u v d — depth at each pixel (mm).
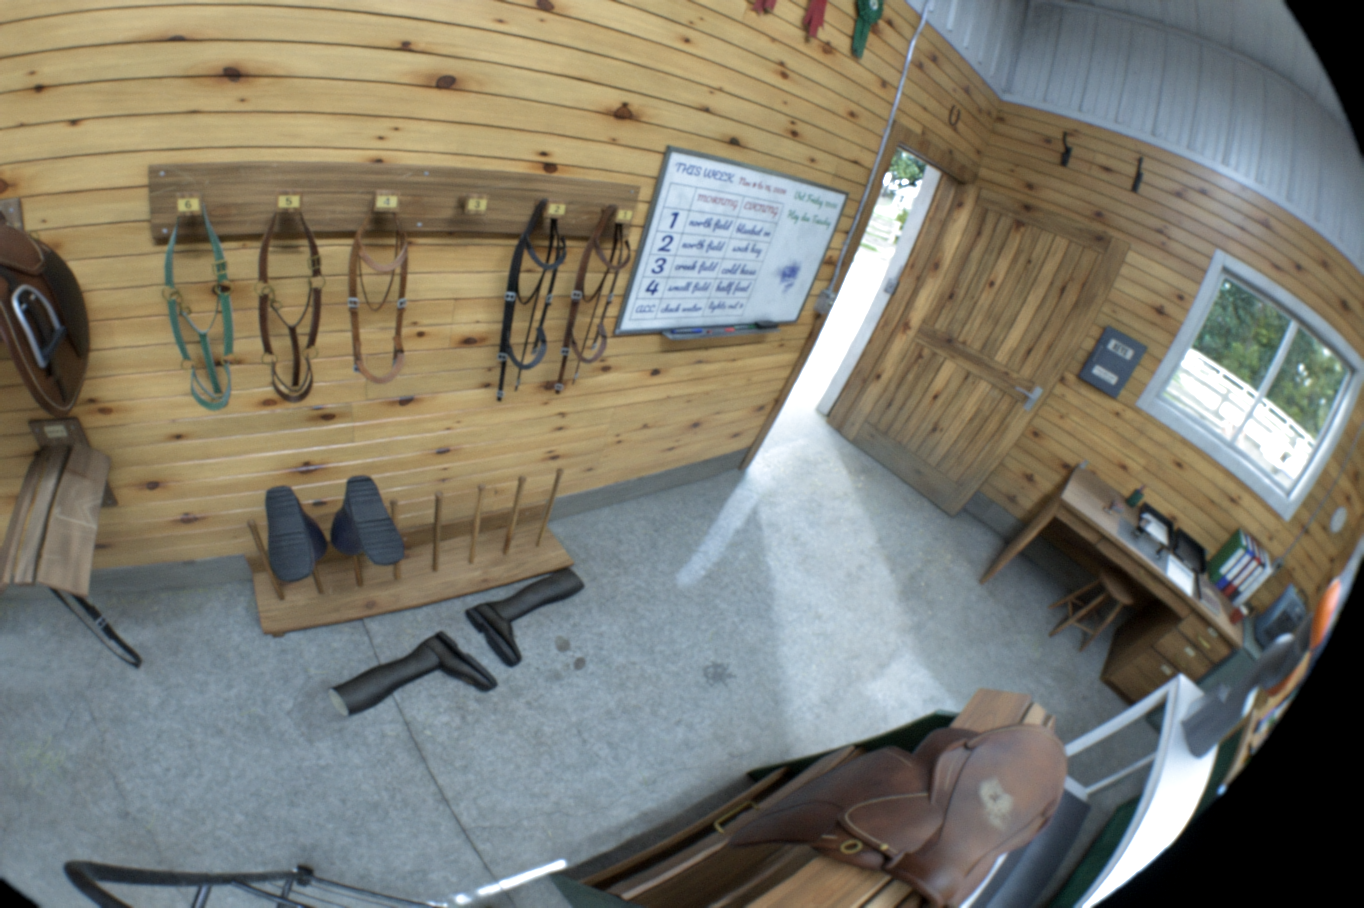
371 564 1698
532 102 1123
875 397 3072
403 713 1242
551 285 1379
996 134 2219
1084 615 1762
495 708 1324
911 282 2812
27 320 581
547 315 1526
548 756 1186
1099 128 1662
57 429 928
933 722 704
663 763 1194
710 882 532
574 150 1250
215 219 914
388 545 1191
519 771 1123
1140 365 1708
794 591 1968
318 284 1141
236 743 979
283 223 997
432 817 929
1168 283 1520
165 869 482
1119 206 1690
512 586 1823
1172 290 1503
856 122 1665
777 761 1200
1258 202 925
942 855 282
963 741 480
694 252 1641
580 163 1280
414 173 1077
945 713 691
